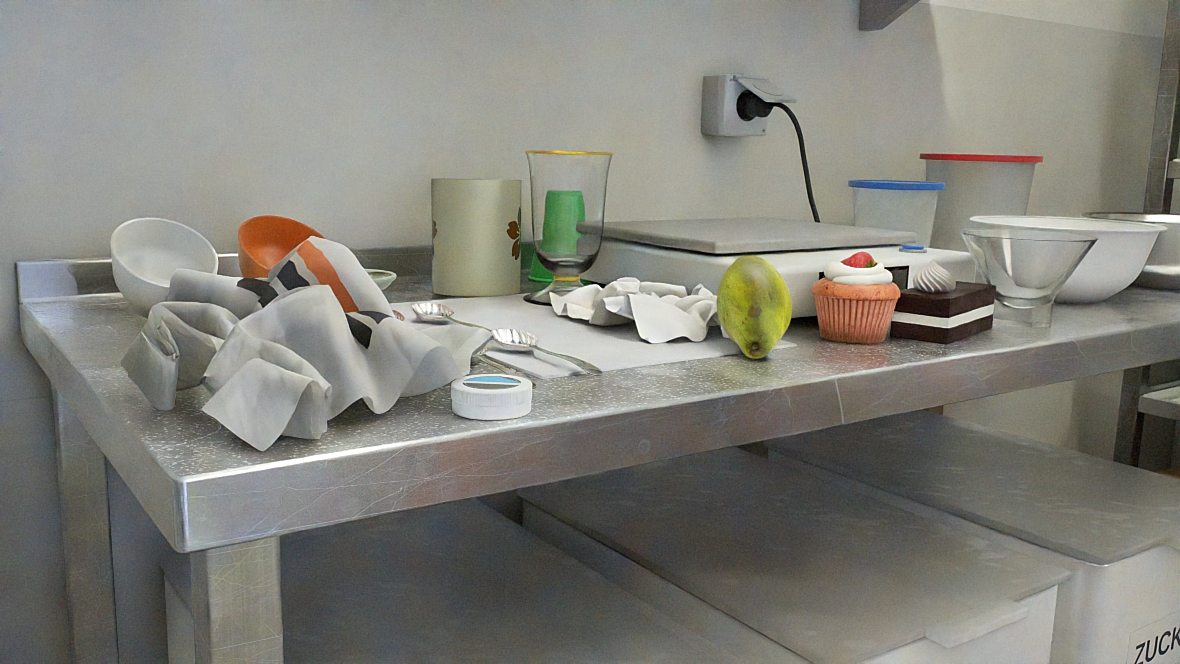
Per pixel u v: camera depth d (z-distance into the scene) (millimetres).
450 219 1077
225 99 1080
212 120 1076
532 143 1300
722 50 1450
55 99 991
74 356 767
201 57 1060
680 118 1427
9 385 1009
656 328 863
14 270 995
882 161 1678
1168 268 1262
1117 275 1120
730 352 830
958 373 850
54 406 996
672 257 1039
